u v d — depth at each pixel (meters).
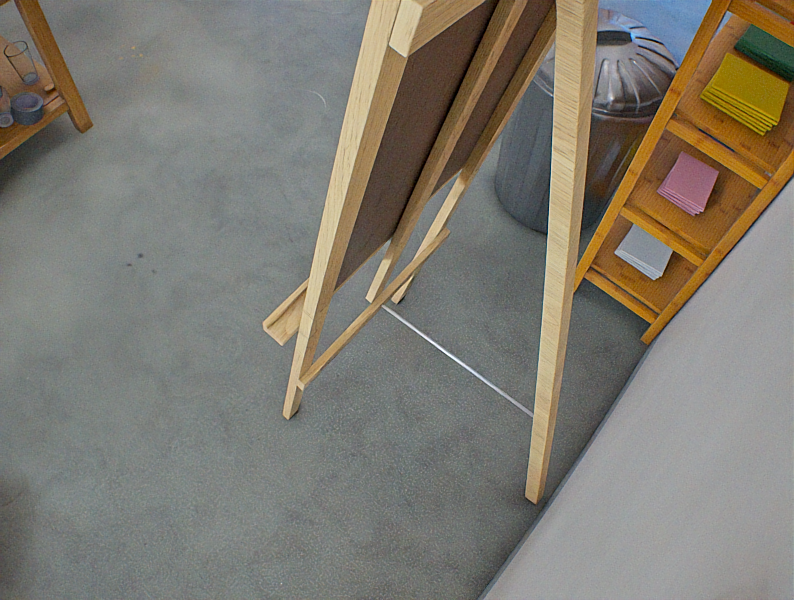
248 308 1.869
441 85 0.696
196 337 1.815
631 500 0.783
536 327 1.882
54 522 1.535
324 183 2.106
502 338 1.860
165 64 2.381
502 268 1.976
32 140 2.168
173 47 2.434
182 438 1.670
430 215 2.061
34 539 1.509
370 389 1.766
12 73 2.108
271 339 1.824
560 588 0.801
